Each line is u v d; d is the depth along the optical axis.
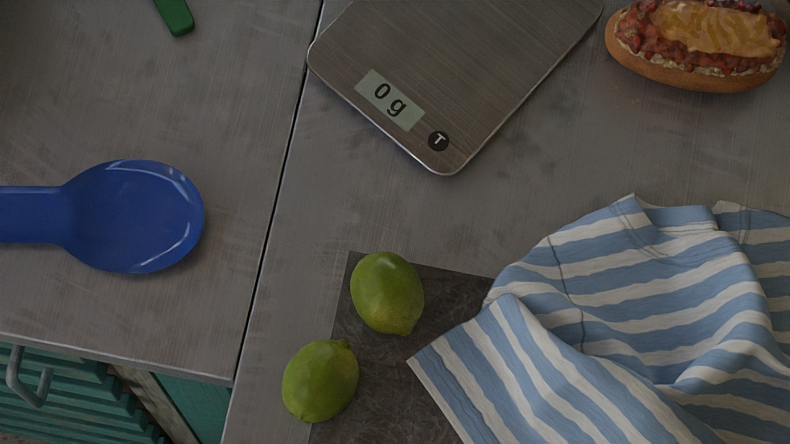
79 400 1.660
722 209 1.292
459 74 1.310
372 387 1.248
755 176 1.305
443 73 1.310
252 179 1.300
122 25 1.340
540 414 1.223
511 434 1.235
